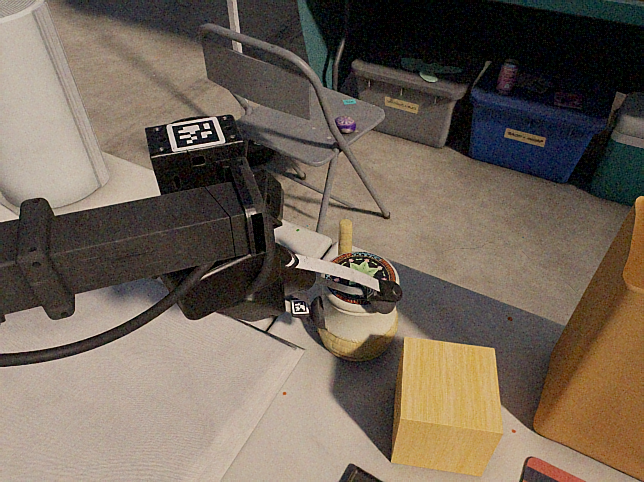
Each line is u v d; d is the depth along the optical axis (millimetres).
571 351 534
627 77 2333
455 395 517
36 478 550
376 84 2232
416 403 511
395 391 619
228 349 664
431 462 554
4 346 667
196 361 651
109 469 556
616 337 453
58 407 608
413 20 2636
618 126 1883
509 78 2007
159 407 607
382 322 630
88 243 256
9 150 780
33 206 262
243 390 622
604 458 563
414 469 566
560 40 2372
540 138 2039
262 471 562
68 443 578
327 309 639
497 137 2127
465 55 2305
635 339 447
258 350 665
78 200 879
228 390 622
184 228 266
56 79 765
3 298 256
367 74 2194
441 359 547
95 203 879
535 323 708
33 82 736
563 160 2058
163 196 283
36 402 612
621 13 1565
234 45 1936
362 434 593
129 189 907
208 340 674
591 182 2076
